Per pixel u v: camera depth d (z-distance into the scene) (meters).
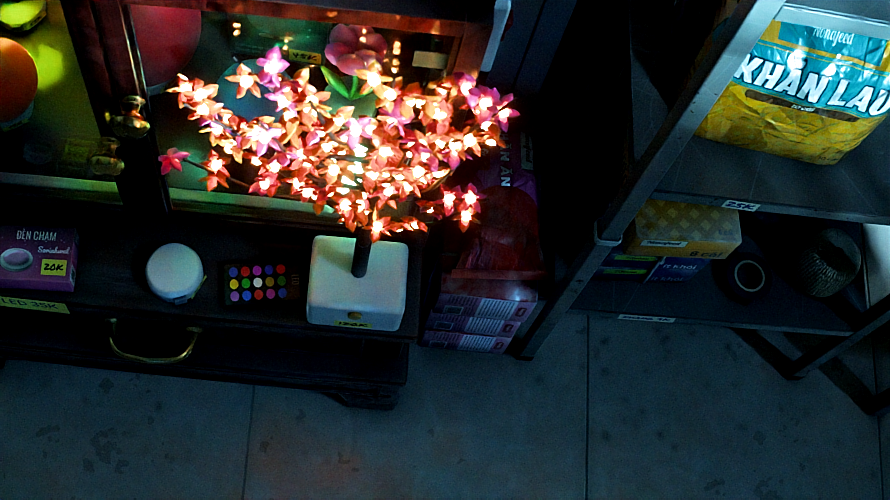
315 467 1.397
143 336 1.267
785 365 1.534
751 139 0.999
